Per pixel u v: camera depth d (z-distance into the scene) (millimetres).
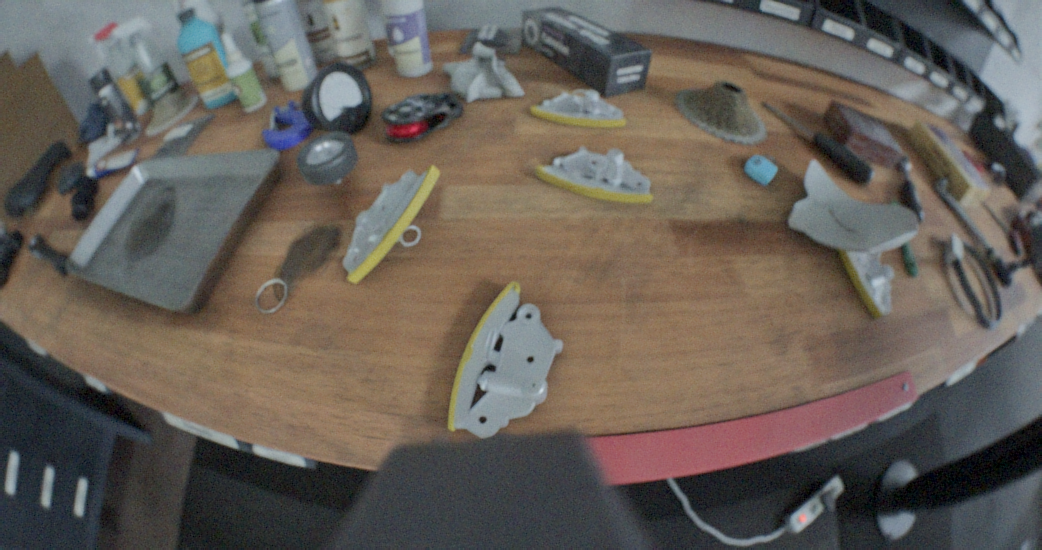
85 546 386
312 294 275
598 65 419
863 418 167
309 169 308
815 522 612
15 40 374
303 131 412
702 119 396
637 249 287
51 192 467
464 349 242
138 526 640
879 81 544
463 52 541
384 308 265
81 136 568
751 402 199
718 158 358
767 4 366
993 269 207
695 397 208
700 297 254
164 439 873
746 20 543
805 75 531
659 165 352
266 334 253
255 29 490
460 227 311
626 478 179
